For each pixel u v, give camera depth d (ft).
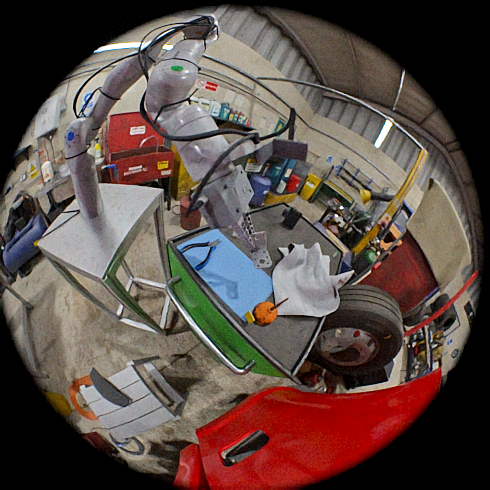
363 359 1.894
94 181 0.775
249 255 1.375
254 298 1.075
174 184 6.525
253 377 2.896
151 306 3.412
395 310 1.568
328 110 8.726
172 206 6.645
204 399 2.142
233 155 0.437
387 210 3.687
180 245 1.192
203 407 1.958
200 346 3.171
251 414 1.103
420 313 4.062
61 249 0.582
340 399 0.636
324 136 10.834
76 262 0.628
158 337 2.925
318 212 13.314
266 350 0.816
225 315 0.884
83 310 2.220
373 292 2.117
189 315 1.069
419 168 1.615
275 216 2.086
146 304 3.386
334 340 2.472
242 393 2.491
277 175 9.427
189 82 0.282
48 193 1.500
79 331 1.756
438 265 0.891
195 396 2.140
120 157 3.728
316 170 13.632
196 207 0.510
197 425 1.484
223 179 0.560
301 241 1.858
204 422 1.610
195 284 1.032
